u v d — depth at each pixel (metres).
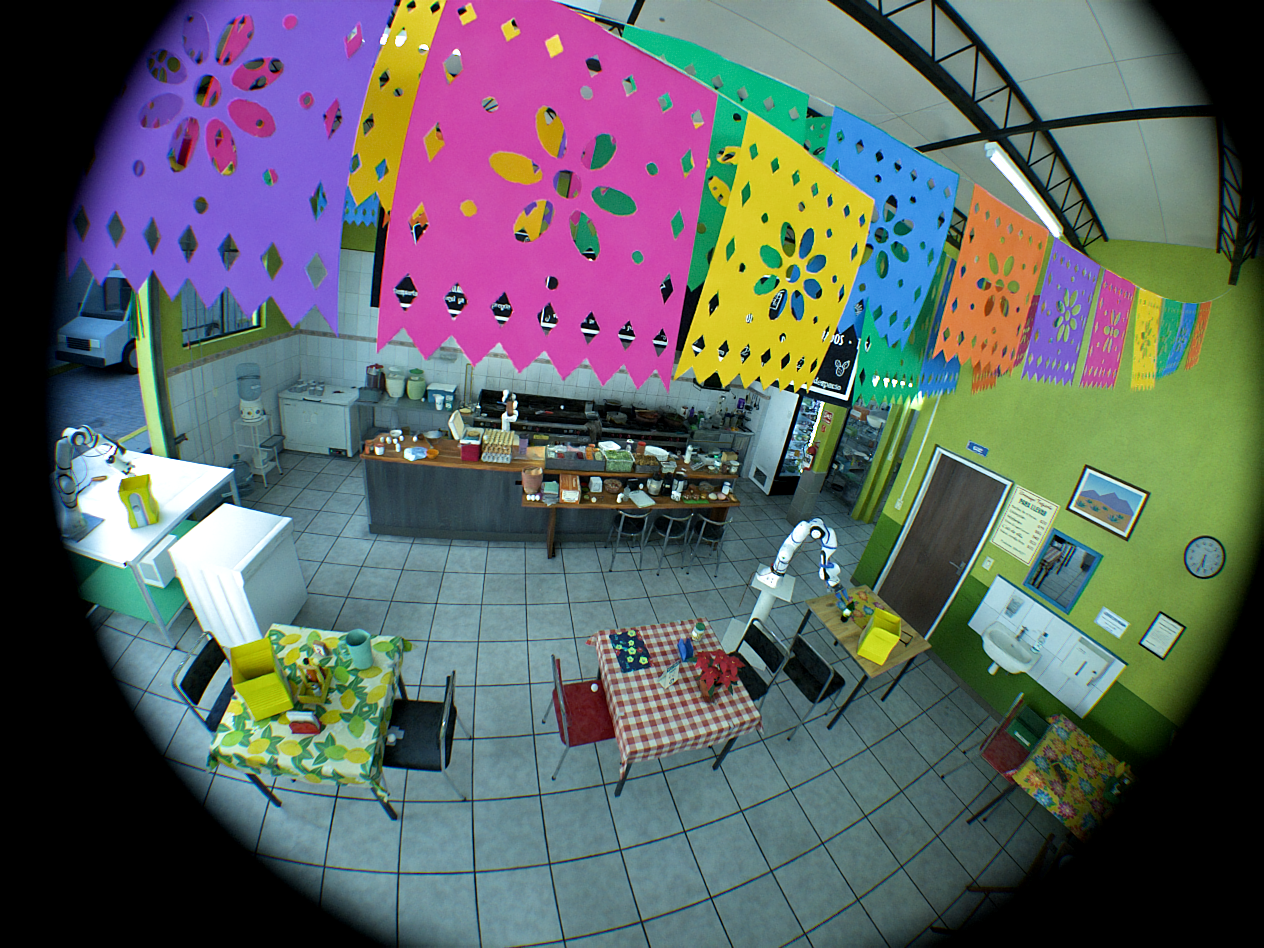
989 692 2.312
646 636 2.161
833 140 0.499
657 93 0.341
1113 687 1.420
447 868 1.009
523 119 0.289
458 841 1.161
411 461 3.142
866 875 1.173
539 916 0.910
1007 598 2.434
